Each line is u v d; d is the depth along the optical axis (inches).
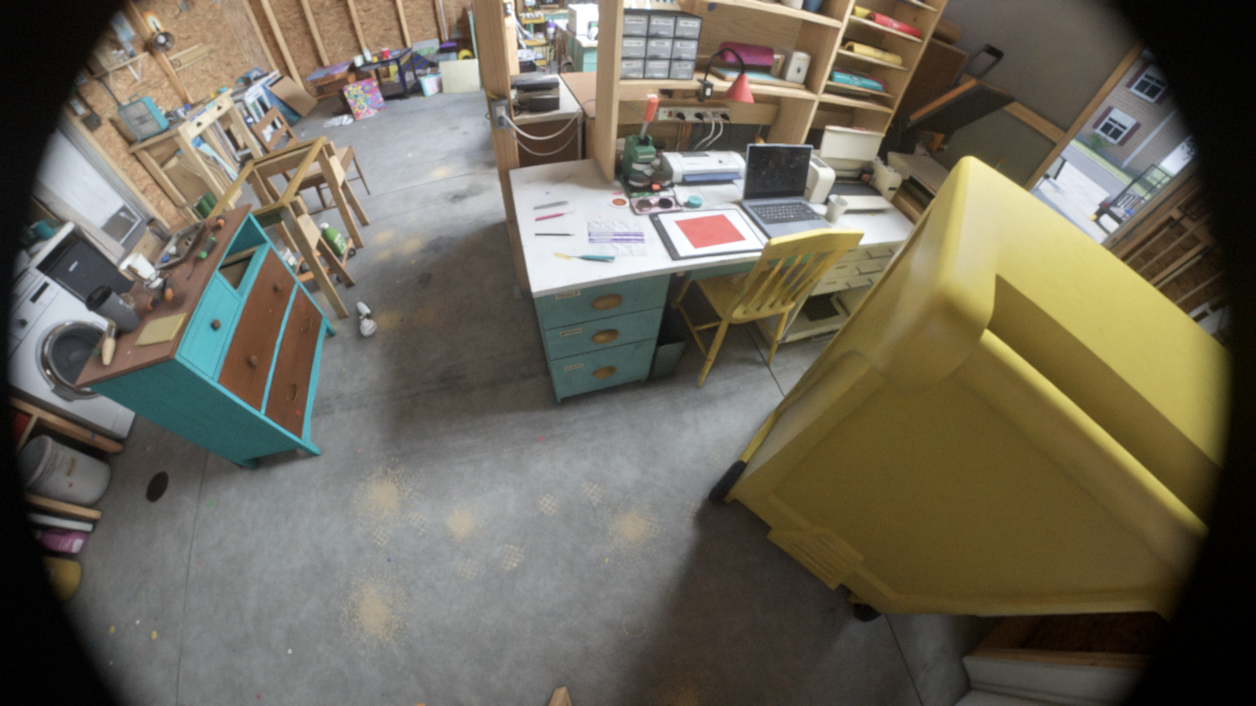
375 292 76.87
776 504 42.32
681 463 59.94
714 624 46.07
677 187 52.22
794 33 46.09
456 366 67.48
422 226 90.39
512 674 40.78
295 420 49.83
